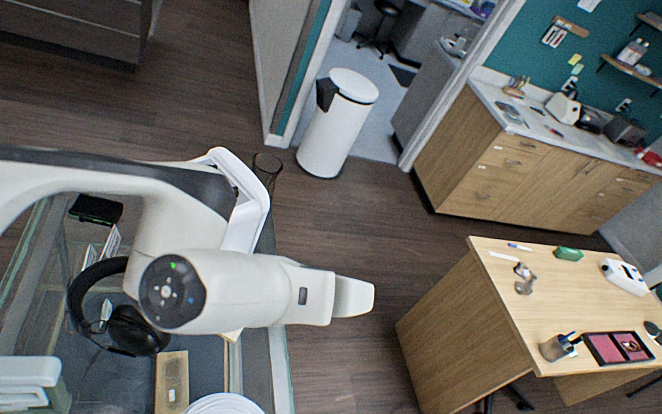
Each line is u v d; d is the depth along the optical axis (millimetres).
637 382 2590
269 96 2869
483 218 3045
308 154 2654
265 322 432
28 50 2479
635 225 3701
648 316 1768
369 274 2306
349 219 2577
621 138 2965
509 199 2919
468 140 2624
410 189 3125
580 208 3218
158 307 342
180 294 337
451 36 4973
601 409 2291
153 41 3141
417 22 4785
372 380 1840
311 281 444
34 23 2363
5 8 2278
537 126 2524
